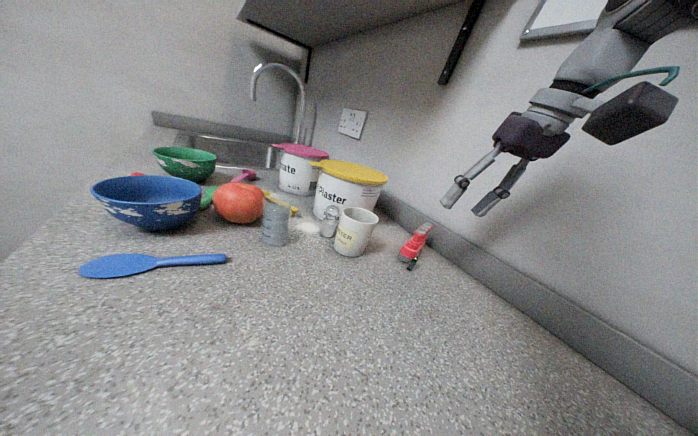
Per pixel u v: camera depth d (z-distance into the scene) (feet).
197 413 0.471
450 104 1.325
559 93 0.540
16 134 2.374
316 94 2.848
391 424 0.537
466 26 1.176
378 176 1.431
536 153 0.648
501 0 1.058
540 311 1.018
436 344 0.785
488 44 1.123
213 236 1.038
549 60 0.934
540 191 1.002
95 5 2.108
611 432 0.649
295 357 0.626
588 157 0.866
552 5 0.885
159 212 0.853
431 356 0.735
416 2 1.322
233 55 2.796
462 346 0.804
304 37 2.500
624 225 0.806
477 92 1.189
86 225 0.901
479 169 0.720
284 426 0.486
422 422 0.556
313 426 0.498
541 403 0.679
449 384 0.663
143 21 2.300
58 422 0.413
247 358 0.593
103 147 2.764
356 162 2.227
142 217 0.839
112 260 0.762
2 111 2.238
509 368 0.767
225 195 1.041
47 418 0.415
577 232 0.913
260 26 2.469
